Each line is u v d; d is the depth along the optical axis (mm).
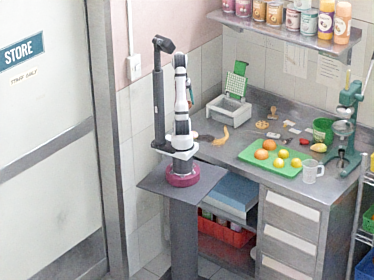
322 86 3990
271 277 3927
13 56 3228
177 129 3505
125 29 3588
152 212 4286
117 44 3576
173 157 3606
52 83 3479
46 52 3383
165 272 4329
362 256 4135
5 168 3394
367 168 3722
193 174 3634
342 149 3703
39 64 3371
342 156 3684
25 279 3760
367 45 3704
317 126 3962
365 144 3911
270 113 4202
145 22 3692
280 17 3800
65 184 3783
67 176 3776
